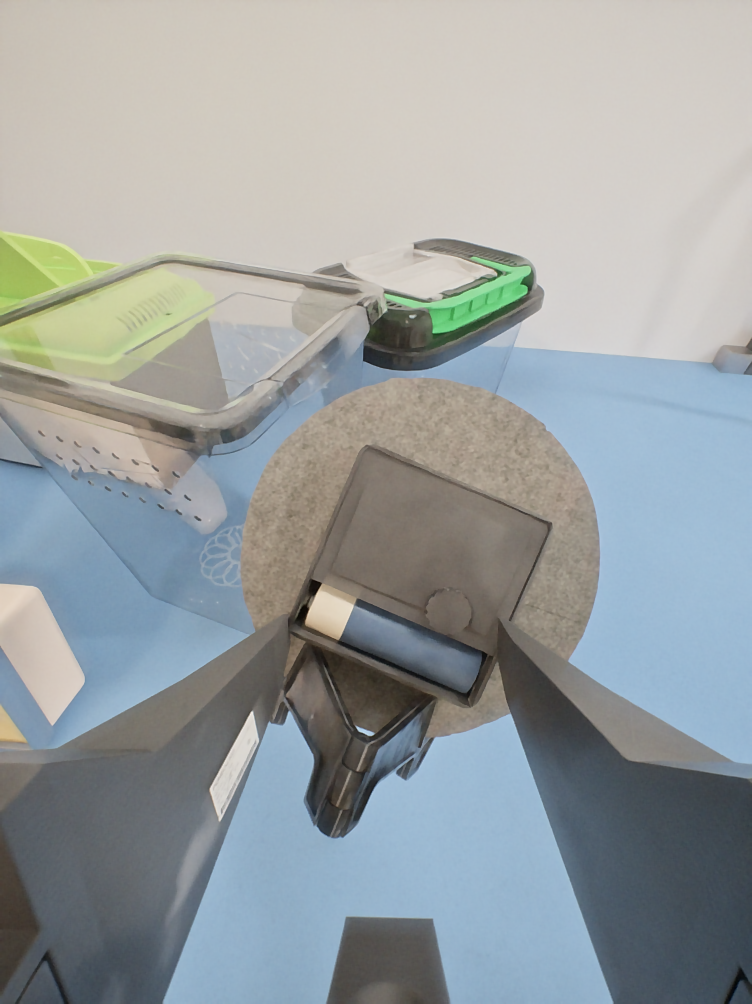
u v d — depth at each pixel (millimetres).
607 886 70
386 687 139
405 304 408
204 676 87
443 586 119
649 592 414
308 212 682
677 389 702
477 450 136
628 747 67
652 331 750
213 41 558
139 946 64
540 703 92
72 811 51
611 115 565
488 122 583
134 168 667
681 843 55
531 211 648
